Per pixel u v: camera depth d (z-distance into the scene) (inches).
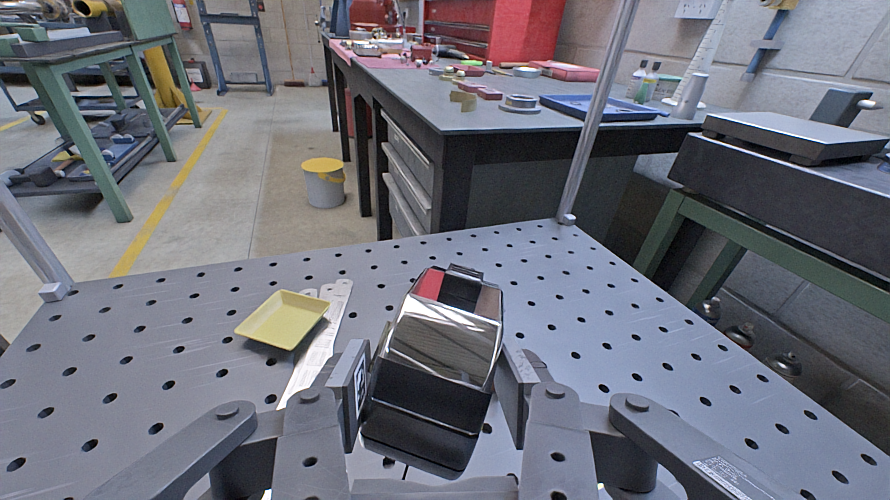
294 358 16.13
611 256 25.11
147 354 15.82
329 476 2.27
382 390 4.30
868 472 13.37
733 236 26.35
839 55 31.94
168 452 2.79
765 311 40.25
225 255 69.81
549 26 60.52
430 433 4.29
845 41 31.47
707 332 19.21
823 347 35.81
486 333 4.51
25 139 116.84
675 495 3.21
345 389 3.84
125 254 68.06
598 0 56.05
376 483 2.55
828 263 21.62
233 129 140.34
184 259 67.93
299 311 18.24
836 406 35.51
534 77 51.43
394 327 4.49
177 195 90.00
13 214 16.14
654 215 51.94
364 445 4.80
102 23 91.21
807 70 34.09
